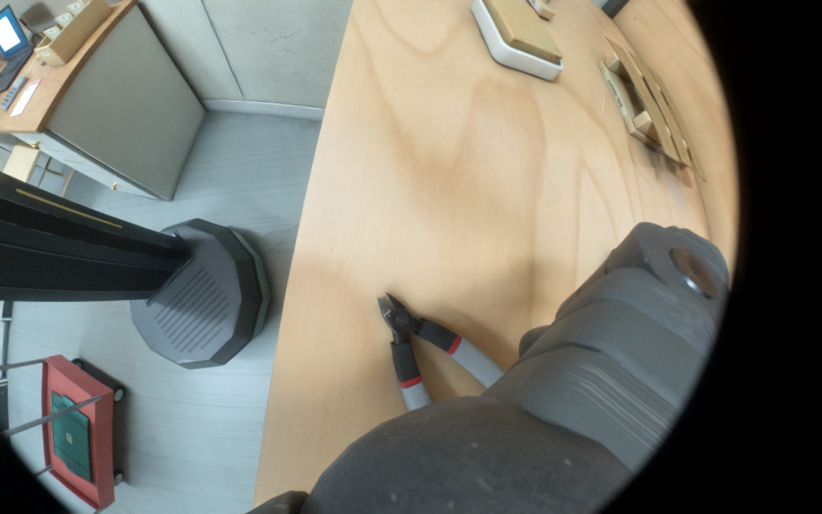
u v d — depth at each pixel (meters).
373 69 0.190
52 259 0.294
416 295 0.136
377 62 0.193
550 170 0.165
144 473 0.638
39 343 0.787
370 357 0.125
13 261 0.218
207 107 1.223
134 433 0.712
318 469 0.101
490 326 0.129
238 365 0.872
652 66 0.244
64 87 0.428
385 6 0.225
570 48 0.232
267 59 0.878
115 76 0.607
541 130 0.177
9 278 0.218
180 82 0.962
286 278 0.993
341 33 0.725
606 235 0.147
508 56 0.186
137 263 0.533
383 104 0.178
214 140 1.194
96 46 0.487
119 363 0.824
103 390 0.648
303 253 0.143
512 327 0.128
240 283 0.742
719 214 0.132
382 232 0.148
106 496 0.439
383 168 0.161
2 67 0.525
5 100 0.407
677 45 0.174
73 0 0.503
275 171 1.141
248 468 0.713
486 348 0.125
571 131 0.180
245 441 0.759
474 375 0.111
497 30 0.187
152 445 0.704
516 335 0.127
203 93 1.122
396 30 0.210
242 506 0.635
